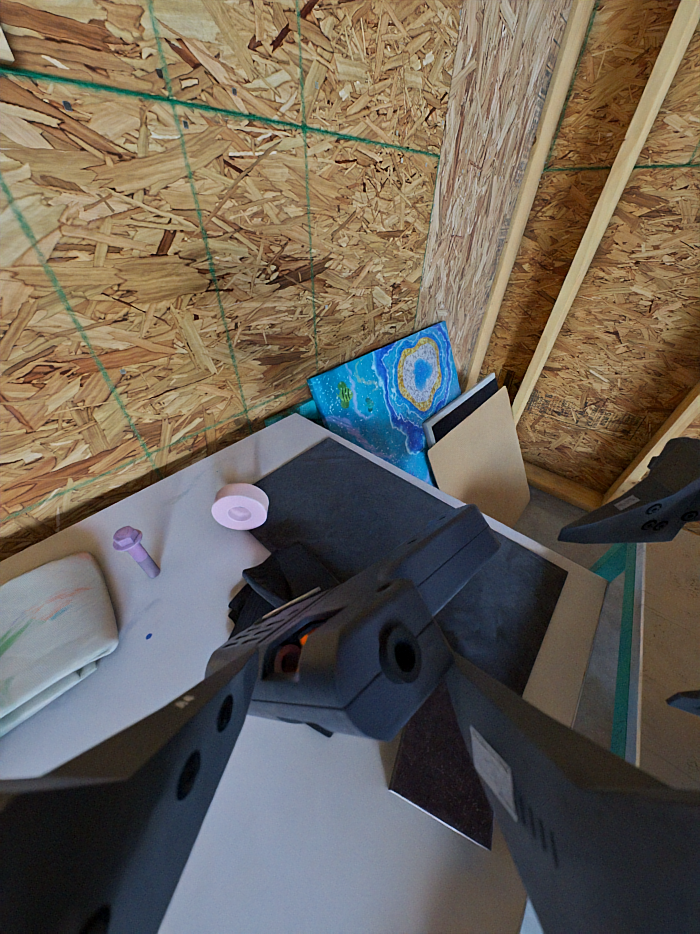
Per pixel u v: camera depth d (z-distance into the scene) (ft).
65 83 0.943
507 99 2.612
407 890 0.646
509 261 4.117
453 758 0.741
